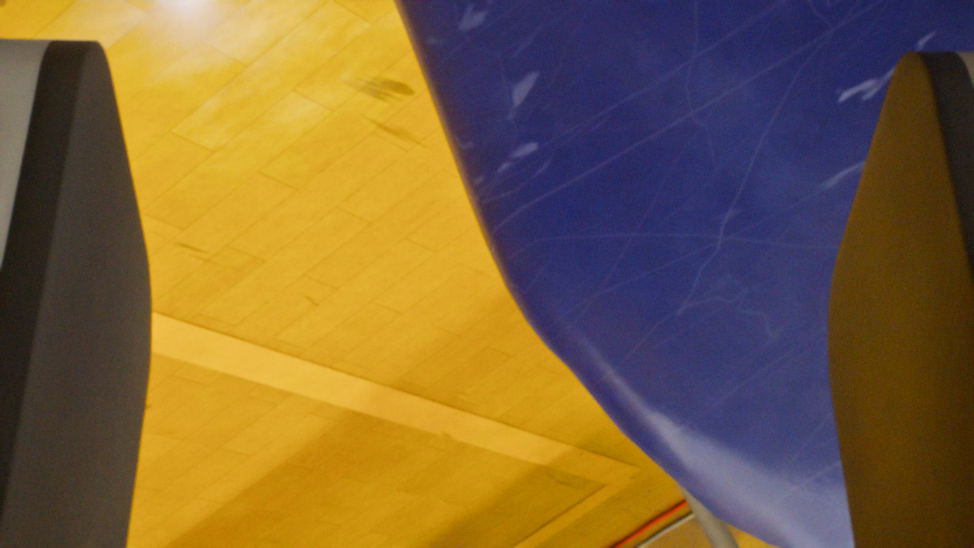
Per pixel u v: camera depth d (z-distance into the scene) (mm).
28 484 63
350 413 2067
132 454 85
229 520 2175
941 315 70
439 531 2489
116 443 80
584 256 450
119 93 1423
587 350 449
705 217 446
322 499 2236
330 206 1684
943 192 70
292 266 1746
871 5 443
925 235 73
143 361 87
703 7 453
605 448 2486
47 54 72
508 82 461
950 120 71
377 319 1906
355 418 2084
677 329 444
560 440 2395
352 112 1573
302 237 1709
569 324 450
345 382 1995
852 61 443
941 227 71
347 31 1475
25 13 1307
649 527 2823
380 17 1477
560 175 454
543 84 459
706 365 443
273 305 1793
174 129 1490
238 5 1393
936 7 440
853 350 85
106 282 78
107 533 79
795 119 444
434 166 1700
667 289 446
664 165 449
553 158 455
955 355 69
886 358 79
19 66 72
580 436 2412
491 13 465
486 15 465
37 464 65
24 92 71
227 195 1600
